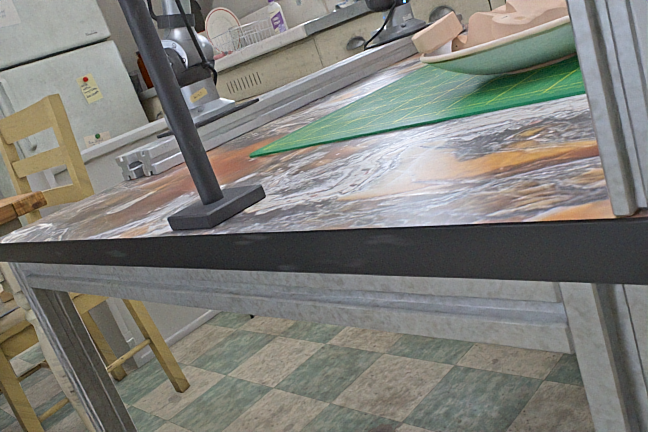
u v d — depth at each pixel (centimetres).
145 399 195.0
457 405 137.0
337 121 74.5
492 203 29.8
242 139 96.2
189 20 98.4
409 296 36.1
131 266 56.9
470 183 34.0
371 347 174.9
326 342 187.5
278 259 40.1
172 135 102.1
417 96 70.3
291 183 51.2
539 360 141.7
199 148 47.9
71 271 71.5
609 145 22.5
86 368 92.3
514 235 27.0
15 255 80.6
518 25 52.6
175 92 46.7
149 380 207.3
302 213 40.8
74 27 324.4
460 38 63.6
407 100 70.1
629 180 22.9
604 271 24.8
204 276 50.1
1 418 222.0
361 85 109.6
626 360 28.2
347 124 69.3
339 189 43.4
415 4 209.5
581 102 42.0
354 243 34.4
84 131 326.7
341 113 80.3
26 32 308.4
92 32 330.7
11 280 133.1
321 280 39.6
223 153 87.9
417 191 36.1
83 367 91.0
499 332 31.3
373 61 125.5
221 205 46.8
